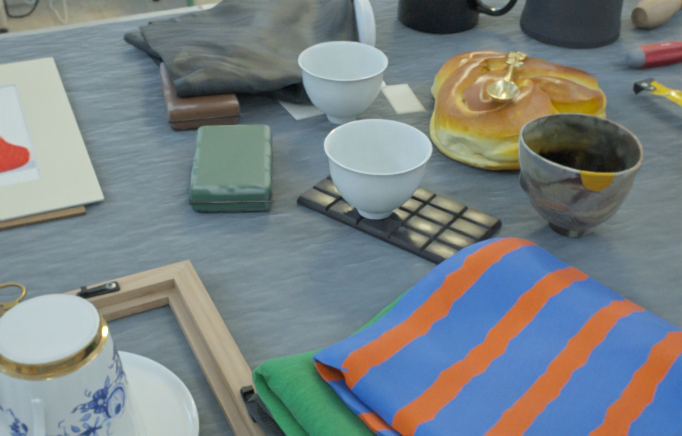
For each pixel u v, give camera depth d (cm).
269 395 42.3
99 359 39.2
